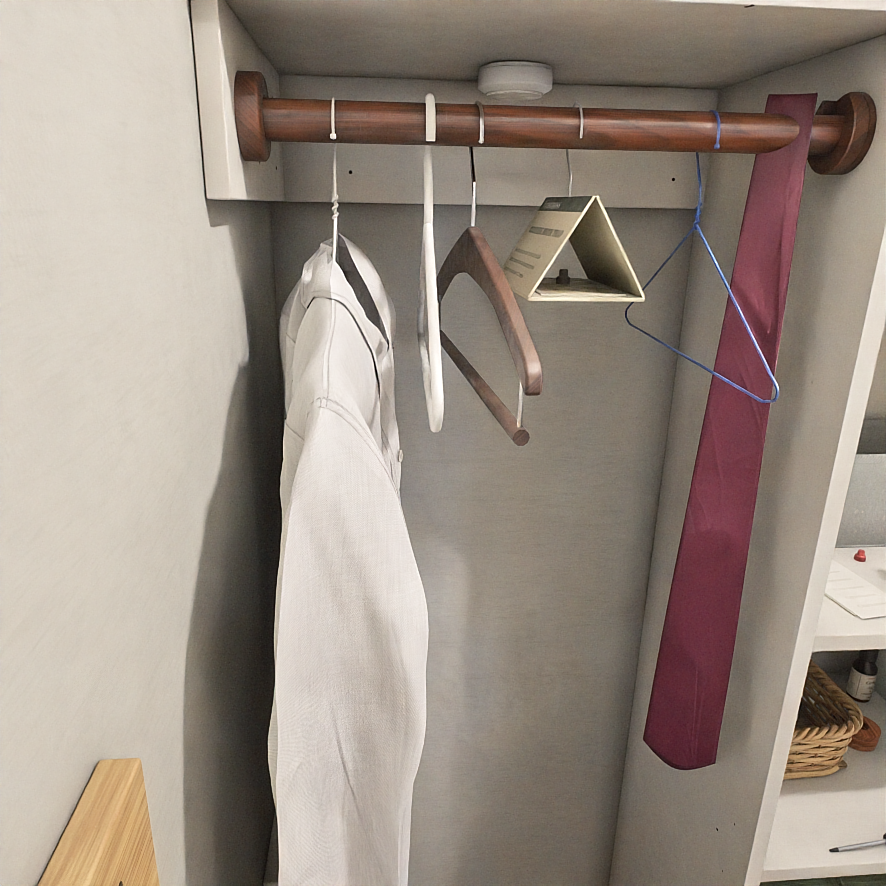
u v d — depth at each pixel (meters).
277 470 0.897
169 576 0.425
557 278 0.633
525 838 1.237
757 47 0.631
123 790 0.295
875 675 1.076
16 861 0.243
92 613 0.310
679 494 0.971
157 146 0.411
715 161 0.859
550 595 1.081
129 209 0.362
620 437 1.006
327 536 0.429
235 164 0.542
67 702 0.284
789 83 0.705
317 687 0.468
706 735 0.791
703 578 0.741
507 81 0.710
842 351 0.629
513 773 1.187
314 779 0.487
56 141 0.280
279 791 0.421
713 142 0.596
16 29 0.249
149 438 0.391
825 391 0.654
